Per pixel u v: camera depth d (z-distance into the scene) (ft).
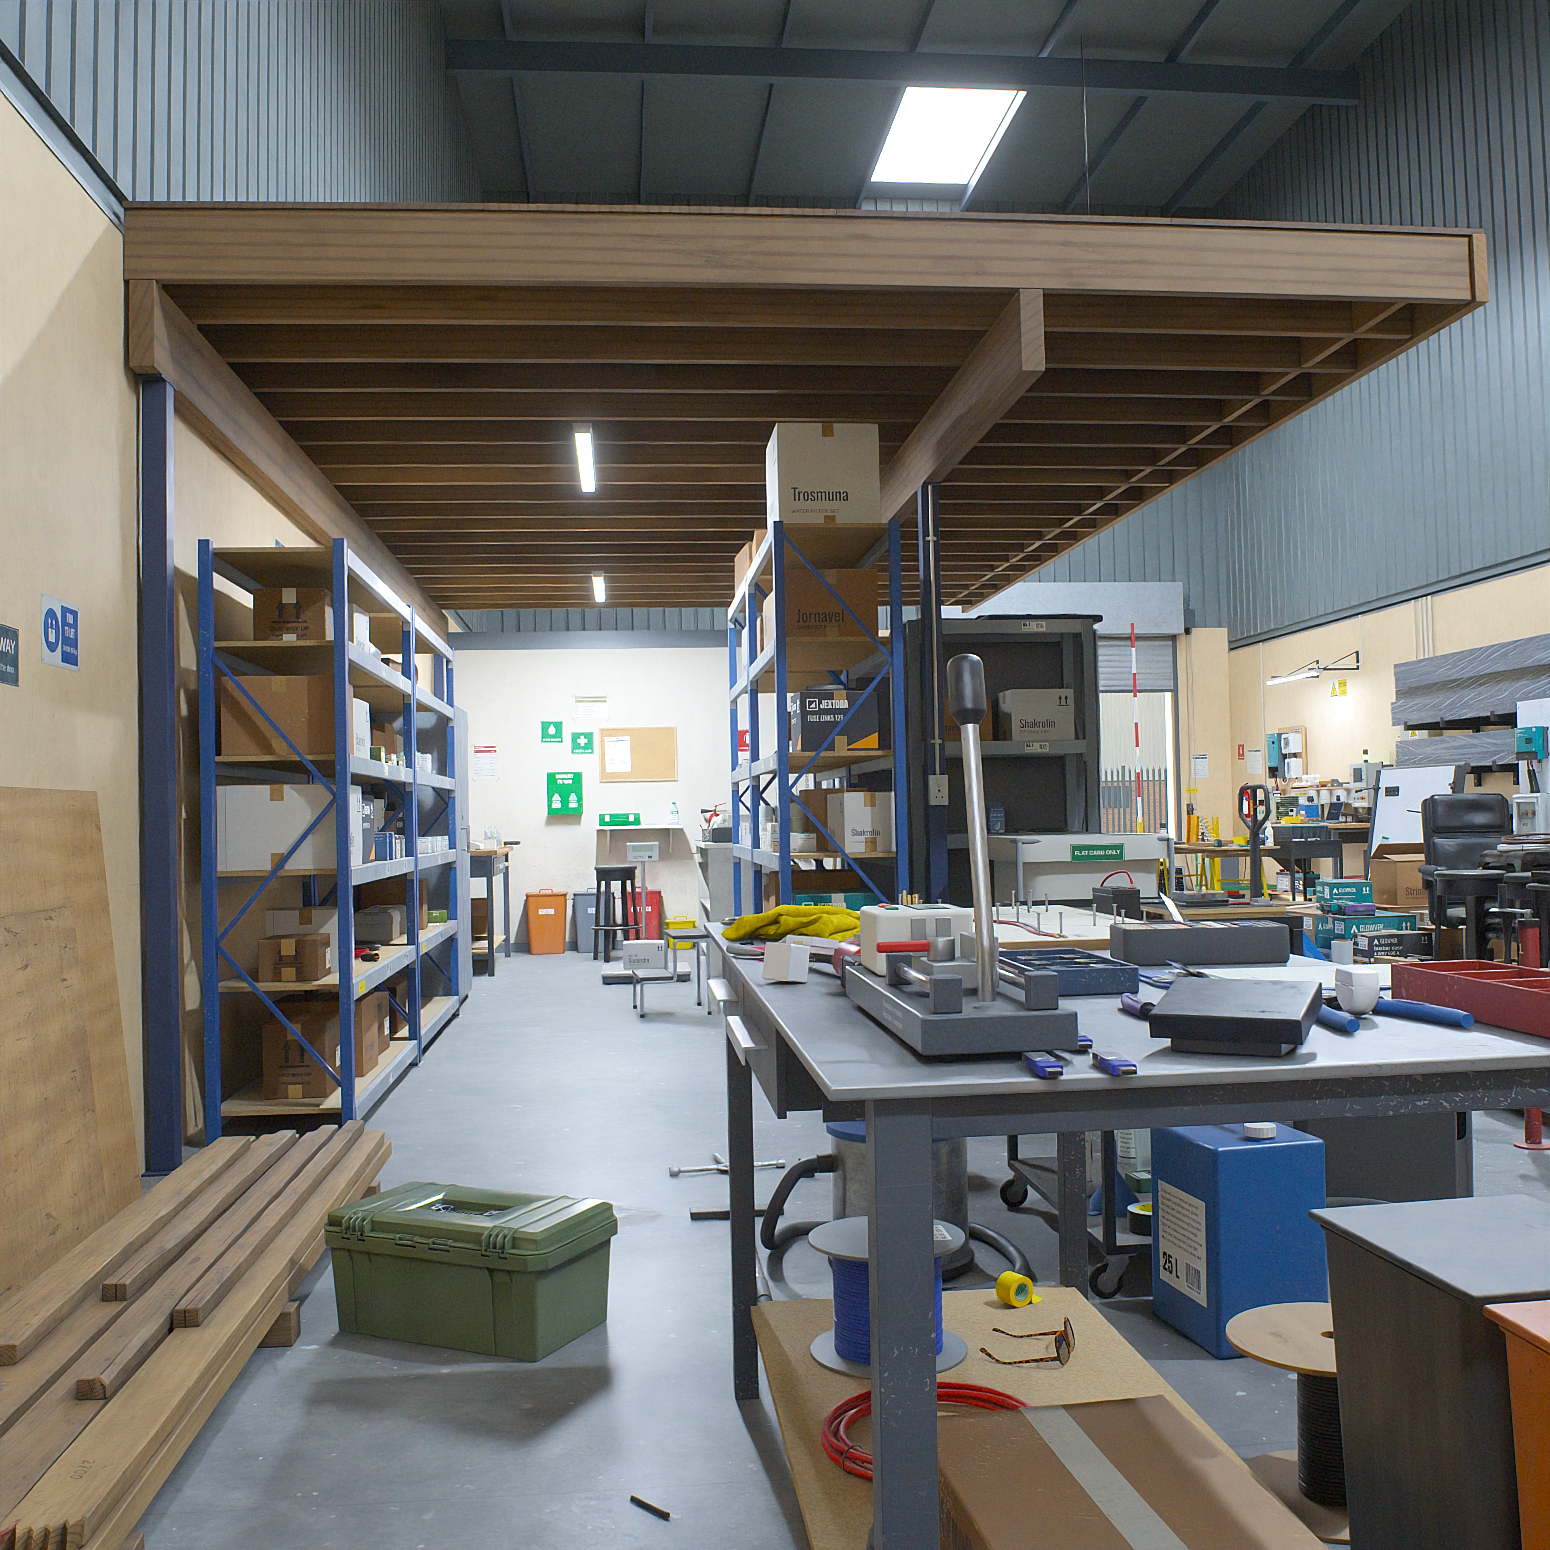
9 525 12.496
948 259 16.371
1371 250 16.882
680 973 33.249
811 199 59.910
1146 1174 12.664
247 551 17.255
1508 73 40.615
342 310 17.000
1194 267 16.659
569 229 15.955
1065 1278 9.558
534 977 34.951
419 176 39.757
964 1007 4.146
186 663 17.662
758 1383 9.336
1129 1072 3.747
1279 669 56.343
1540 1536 5.141
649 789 42.275
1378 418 48.469
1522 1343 5.204
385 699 25.091
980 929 4.143
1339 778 51.729
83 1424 7.696
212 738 17.053
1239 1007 4.060
